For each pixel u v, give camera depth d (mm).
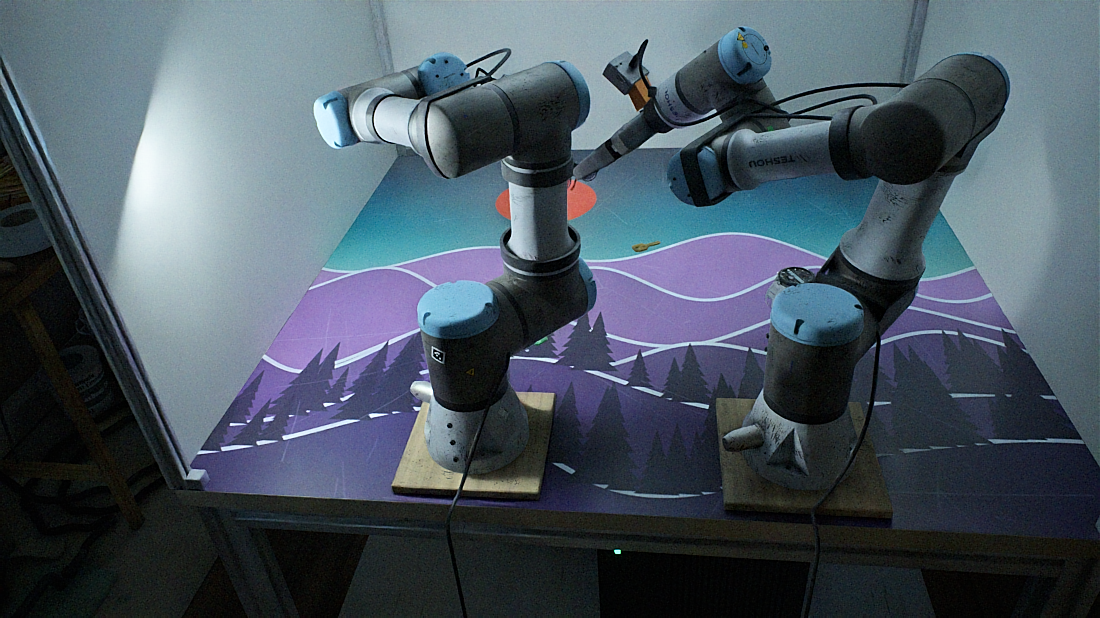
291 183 1262
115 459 2185
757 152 778
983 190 1196
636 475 920
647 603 1335
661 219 1433
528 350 1137
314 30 1340
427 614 1431
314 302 1292
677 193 842
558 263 874
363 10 1561
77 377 2258
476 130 728
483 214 1506
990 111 709
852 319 777
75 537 1958
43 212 750
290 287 1263
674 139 1685
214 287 1046
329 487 943
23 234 1626
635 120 988
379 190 1634
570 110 792
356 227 1503
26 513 2041
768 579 1258
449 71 932
